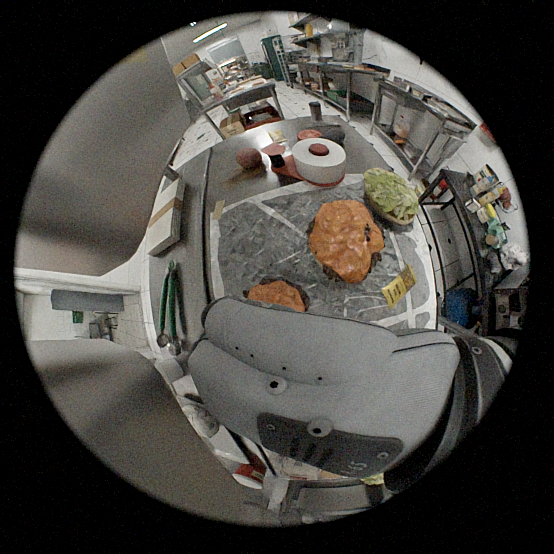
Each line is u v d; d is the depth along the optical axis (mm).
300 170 234
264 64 1569
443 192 556
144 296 1612
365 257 173
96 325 1859
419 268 176
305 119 283
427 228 796
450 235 665
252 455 184
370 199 194
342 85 779
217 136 1738
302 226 247
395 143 730
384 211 174
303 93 1525
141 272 1702
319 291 227
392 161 943
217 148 356
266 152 222
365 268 174
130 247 60
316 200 246
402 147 703
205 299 269
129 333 1776
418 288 173
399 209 159
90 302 1065
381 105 626
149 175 59
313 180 238
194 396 263
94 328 1743
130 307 1777
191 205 331
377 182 176
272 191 268
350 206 187
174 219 308
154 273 343
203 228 305
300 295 222
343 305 213
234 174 306
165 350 303
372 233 175
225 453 200
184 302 295
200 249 286
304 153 205
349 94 632
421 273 173
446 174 270
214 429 196
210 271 284
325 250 192
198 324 278
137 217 57
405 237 191
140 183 52
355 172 232
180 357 285
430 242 778
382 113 733
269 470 143
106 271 60
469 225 225
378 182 175
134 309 1712
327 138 213
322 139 201
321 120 262
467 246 449
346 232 185
